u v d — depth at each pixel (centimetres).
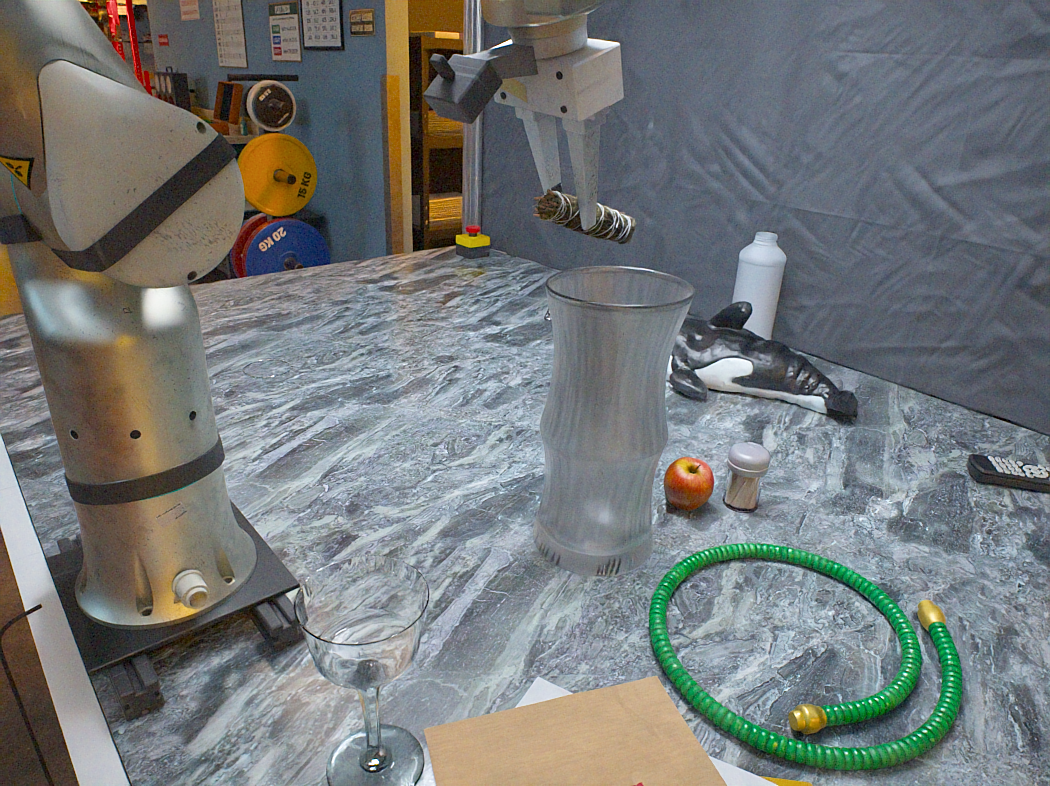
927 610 69.0
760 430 107.7
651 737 56.6
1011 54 101.7
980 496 92.7
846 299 130.6
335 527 81.1
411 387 116.8
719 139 142.1
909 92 113.8
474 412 109.4
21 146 40.2
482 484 90.8
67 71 39.4
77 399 53.2
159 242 45.4
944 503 90.8
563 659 64.4
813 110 125.8
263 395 111.8
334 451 96.8
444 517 83.9
